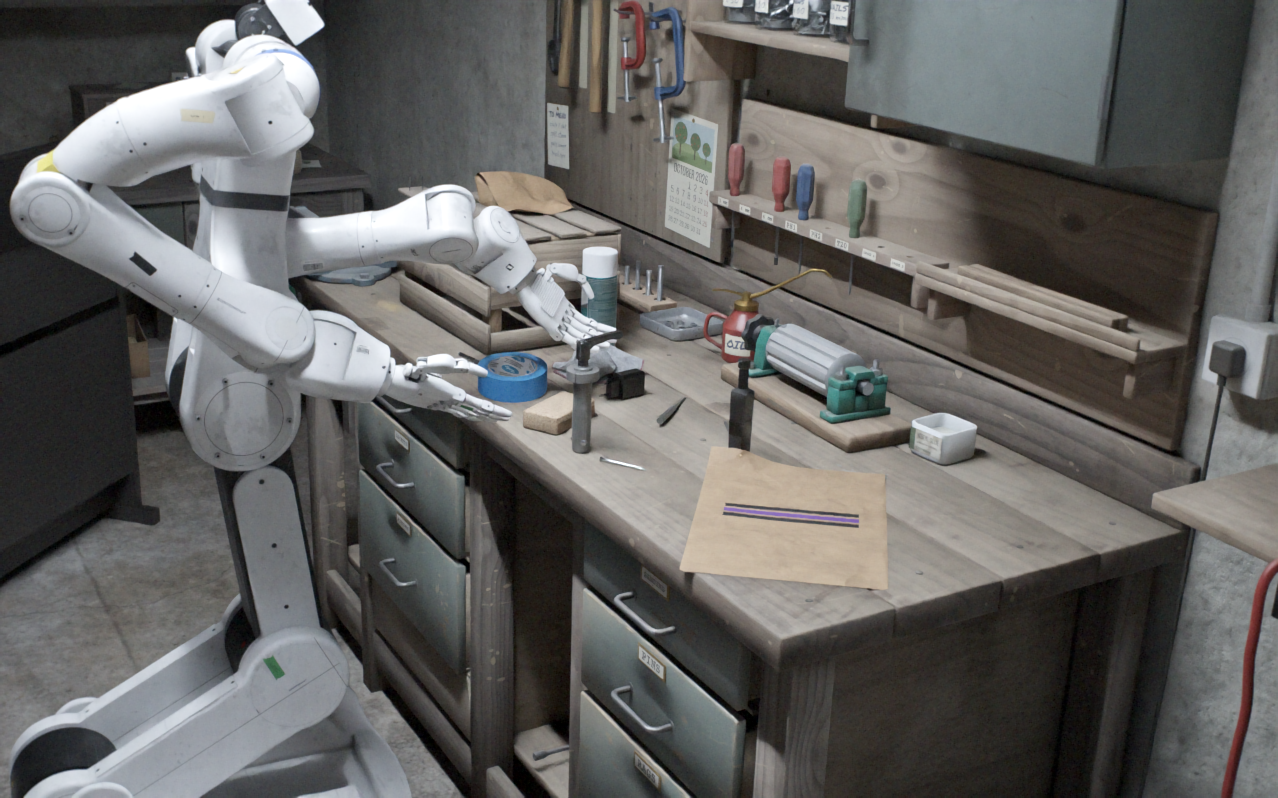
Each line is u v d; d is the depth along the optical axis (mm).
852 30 2035
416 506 2708
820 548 1873
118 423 3810
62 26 4361
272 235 1961
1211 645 1978
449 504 2560
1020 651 2024
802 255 2621
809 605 1726
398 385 1913
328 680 2154
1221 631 1960
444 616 2660
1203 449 1944
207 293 1777
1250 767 1949
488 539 2509
